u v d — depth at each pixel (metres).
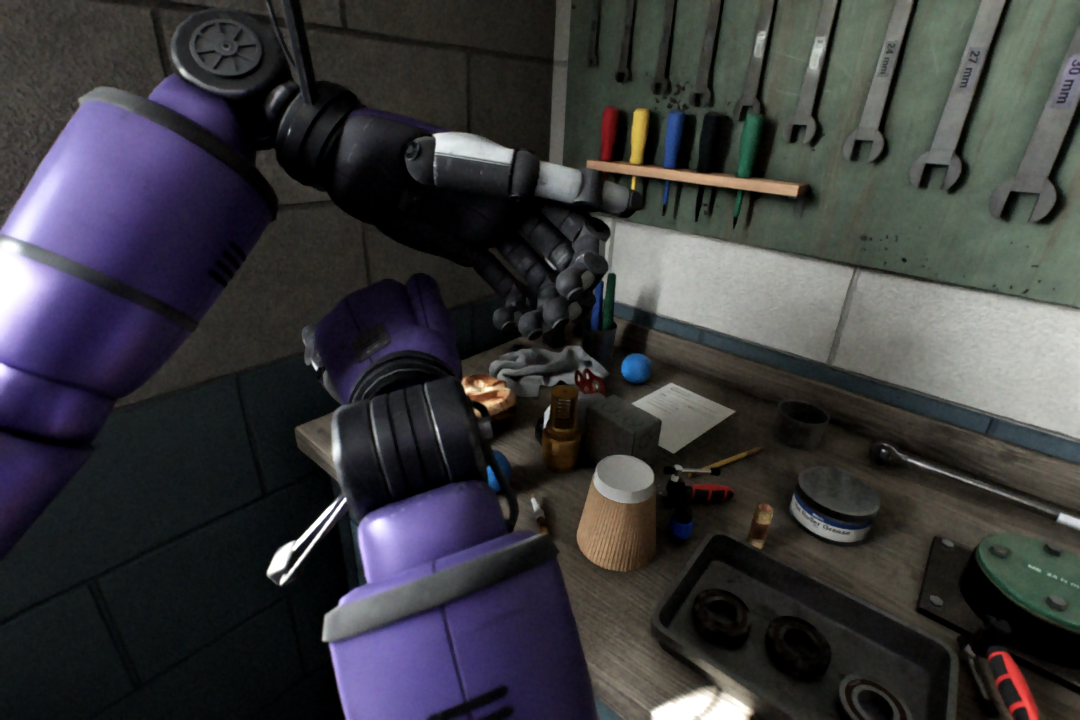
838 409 0.966
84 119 0.362
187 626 0.907
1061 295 0.714
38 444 0.343
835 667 0.543
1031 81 0.673
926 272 0.804
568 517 0.724
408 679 0.248
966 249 0.765
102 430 0.724
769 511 0.673
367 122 0.428
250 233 0.431
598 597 0.608
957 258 0.774
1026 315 0.772
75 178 0.349
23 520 0.348
